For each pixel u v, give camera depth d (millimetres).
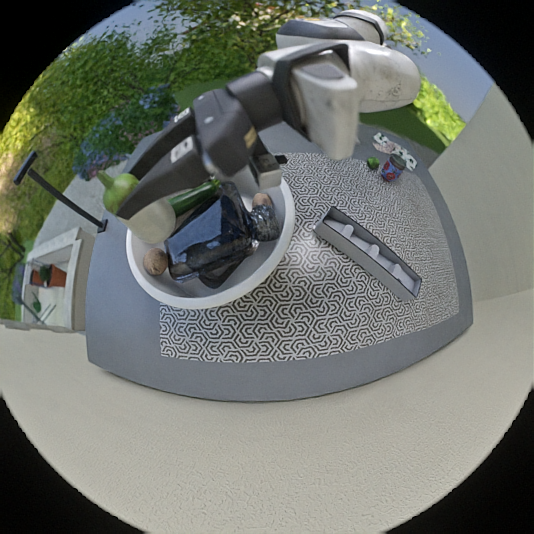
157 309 425
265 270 284
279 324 416
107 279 447
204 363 387
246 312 425
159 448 145
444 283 434
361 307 424
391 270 400
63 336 546
